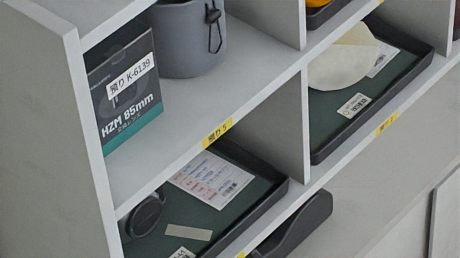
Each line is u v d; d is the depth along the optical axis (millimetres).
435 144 1976
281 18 1424
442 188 1959
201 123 1361
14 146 1308
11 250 1515
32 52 1141
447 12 1709
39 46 1123
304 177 1595
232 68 1423
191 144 1338
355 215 1879
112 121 1313
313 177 1616
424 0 1728
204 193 1600
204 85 1405
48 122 1209
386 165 1950
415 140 1986
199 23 1360
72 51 1099
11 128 1285
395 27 1806
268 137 1598
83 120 1158
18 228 1450
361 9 1487
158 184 1317
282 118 1548
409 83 1734
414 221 1975
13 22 1132
